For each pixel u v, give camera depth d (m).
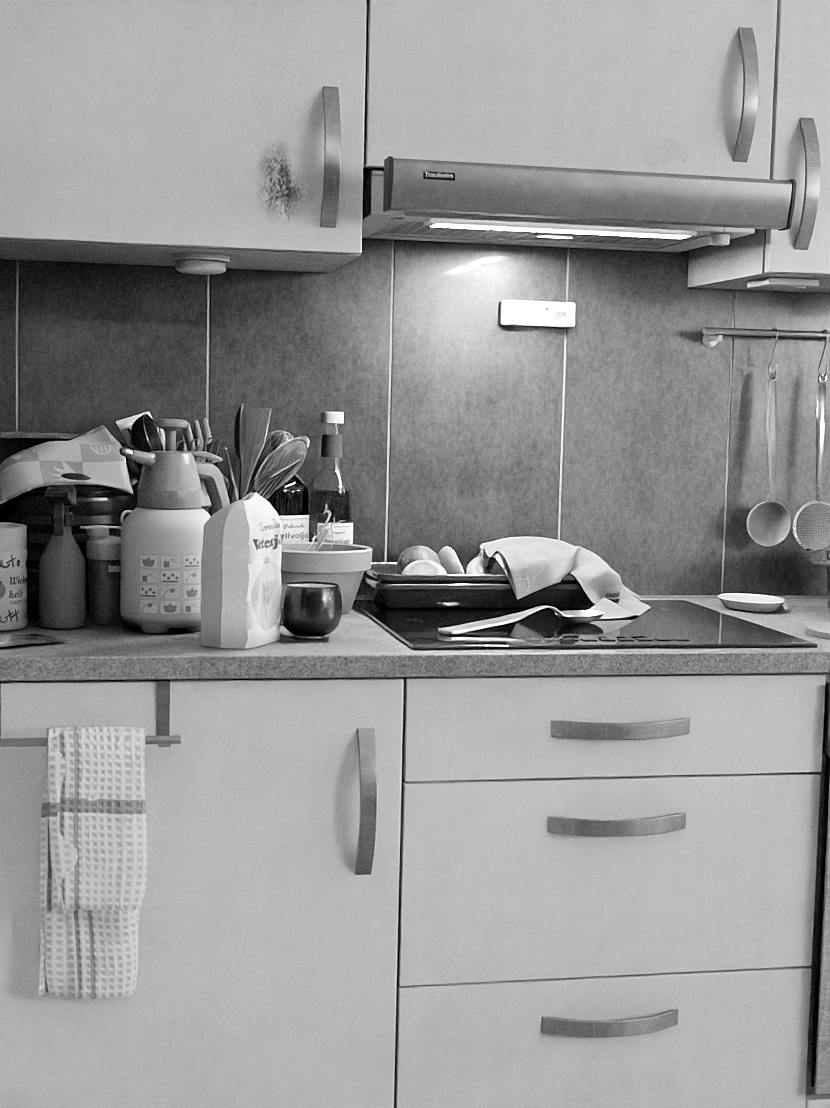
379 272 2.654
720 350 2.785
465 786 2.142
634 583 2.793
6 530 2.185
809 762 2.239
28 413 2.562
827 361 2.827
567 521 2.758
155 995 2.084
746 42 2.379
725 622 2.445
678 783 2.203
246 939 2.102
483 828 2.153
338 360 2.654
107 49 2.213
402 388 2.680
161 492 2.211
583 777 2.191
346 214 2.300
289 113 2.271
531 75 2.335
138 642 2.133
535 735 2.155
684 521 2.801
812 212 2.413
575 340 2.731
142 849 1.978
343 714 2.100
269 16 2.253
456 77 2.313
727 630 2.353
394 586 2.482
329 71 2.277
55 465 2.355
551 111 2.346
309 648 2.117
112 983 2.020
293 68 2.266
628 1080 2.229
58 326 2.559
